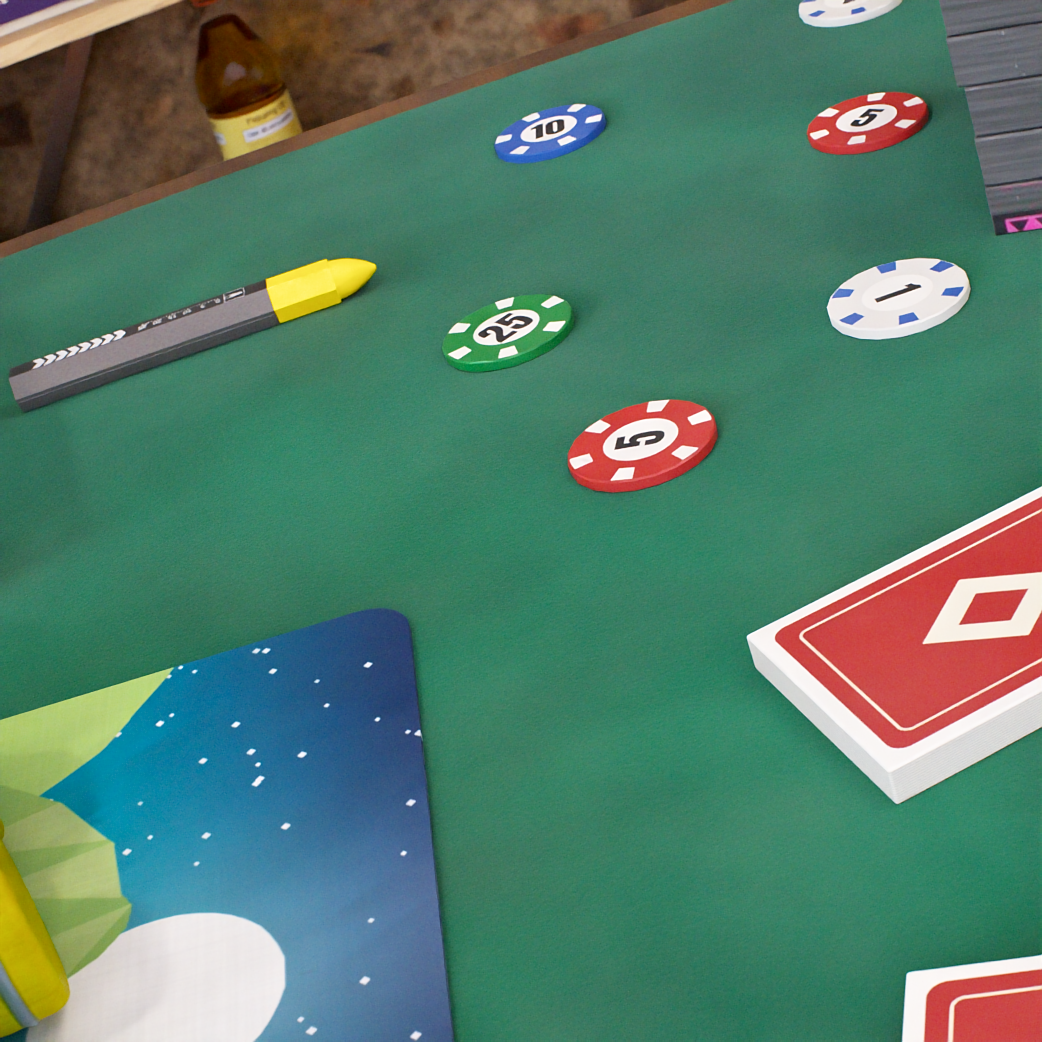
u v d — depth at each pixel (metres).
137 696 0.580
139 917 0.503
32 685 0.603
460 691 0.545
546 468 0.620
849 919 0.442
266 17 2.249
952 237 0.664
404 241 0.773
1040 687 0.469
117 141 2.281
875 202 0.697
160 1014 0.473
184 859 0.517
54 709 0.586
